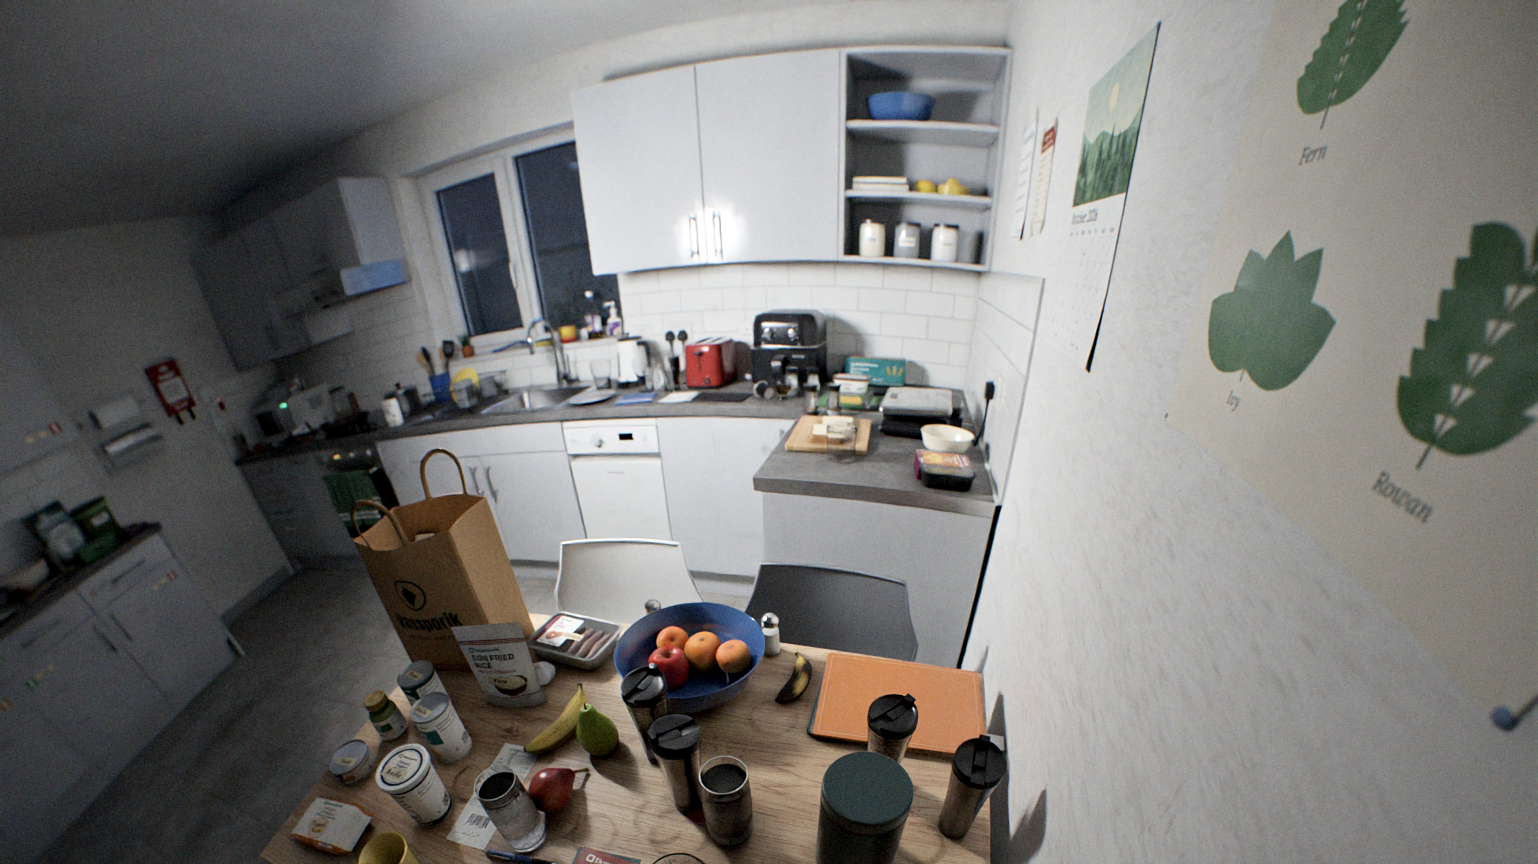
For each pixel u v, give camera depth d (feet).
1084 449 2.059
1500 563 0.373
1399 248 0.451
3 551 4.698
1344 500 0.638
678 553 4.260
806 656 3.481
